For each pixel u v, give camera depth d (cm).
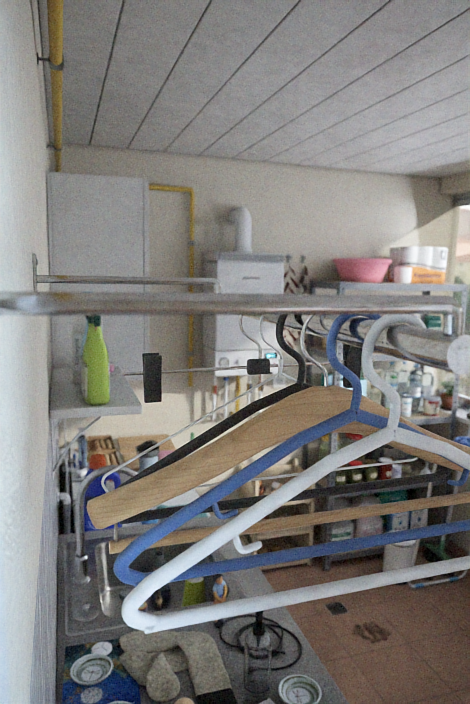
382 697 235.8
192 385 324.3
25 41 71.5
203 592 175.5
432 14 135.1
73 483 248.9
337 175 337.2
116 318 185.9
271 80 184.4
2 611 18.9
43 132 157.7
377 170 340.0
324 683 124.7
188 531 48.4
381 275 321.9
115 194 179.3
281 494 37.9
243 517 37.3
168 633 139.1
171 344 321.1
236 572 169.7
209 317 308.9
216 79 184.7
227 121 236.3
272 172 323.7
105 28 147.3
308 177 331.4
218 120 235.1
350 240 347.2
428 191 359.5
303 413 49.6
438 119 225.8
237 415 53.8
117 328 186.6
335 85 187.8
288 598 39.4
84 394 133.1
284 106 213.0
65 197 174.7
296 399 49.3
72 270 178.9
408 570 42.9
